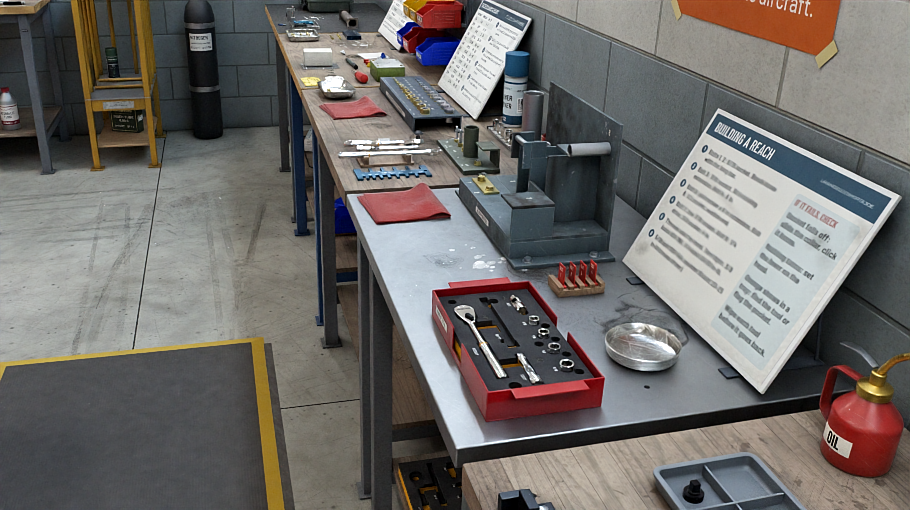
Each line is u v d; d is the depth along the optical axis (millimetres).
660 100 1654
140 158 4777
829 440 1002
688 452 1019
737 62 1394
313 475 2315
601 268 1499
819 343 1208
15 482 2221
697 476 971
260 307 3196
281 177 4555
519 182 1669
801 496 950
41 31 4859
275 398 2647
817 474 987
